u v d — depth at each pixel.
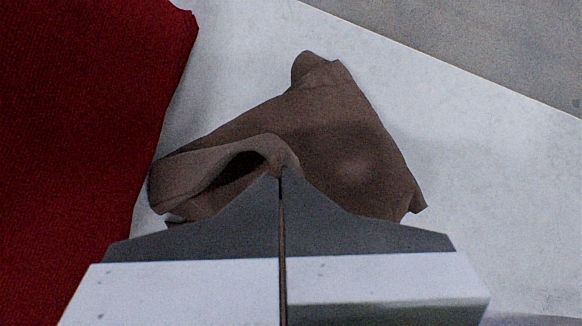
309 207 0.098
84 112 0.211
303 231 0.085
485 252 0.256
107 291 0.067
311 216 0.093
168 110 0.263
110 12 0.216
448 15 1.065
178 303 0.065
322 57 0.262
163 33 0.233
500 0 1.063
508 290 0.255
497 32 1.061
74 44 0.206
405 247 0.080
